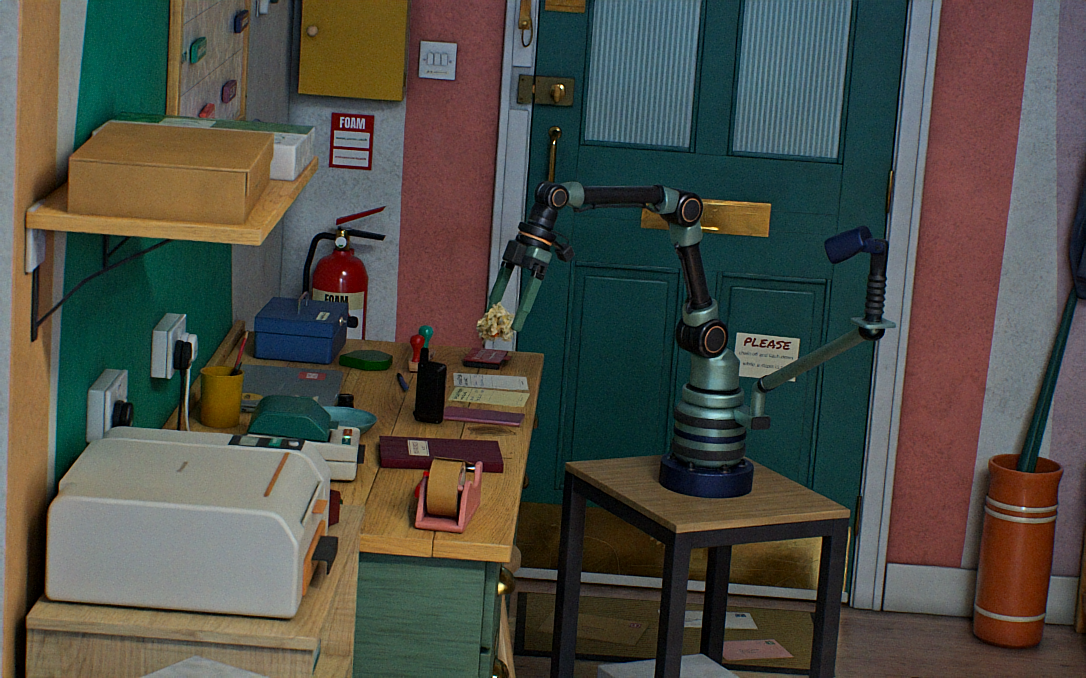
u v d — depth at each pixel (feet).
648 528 16.382
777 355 21.277
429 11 20.751
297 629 12.340
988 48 20.661
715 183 20.975
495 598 14.819
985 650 20.852
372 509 14.938
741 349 21.277
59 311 12.791
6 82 11.591
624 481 16.914
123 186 11.901
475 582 14.583
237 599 12.406
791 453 21.448
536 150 20.969
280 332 18.073
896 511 21.483
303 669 12.295
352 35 20.519
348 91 20.613
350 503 15.020
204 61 16.335
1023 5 20.581
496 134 20.939
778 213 21.009
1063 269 21.012
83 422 13.590
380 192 21.071
